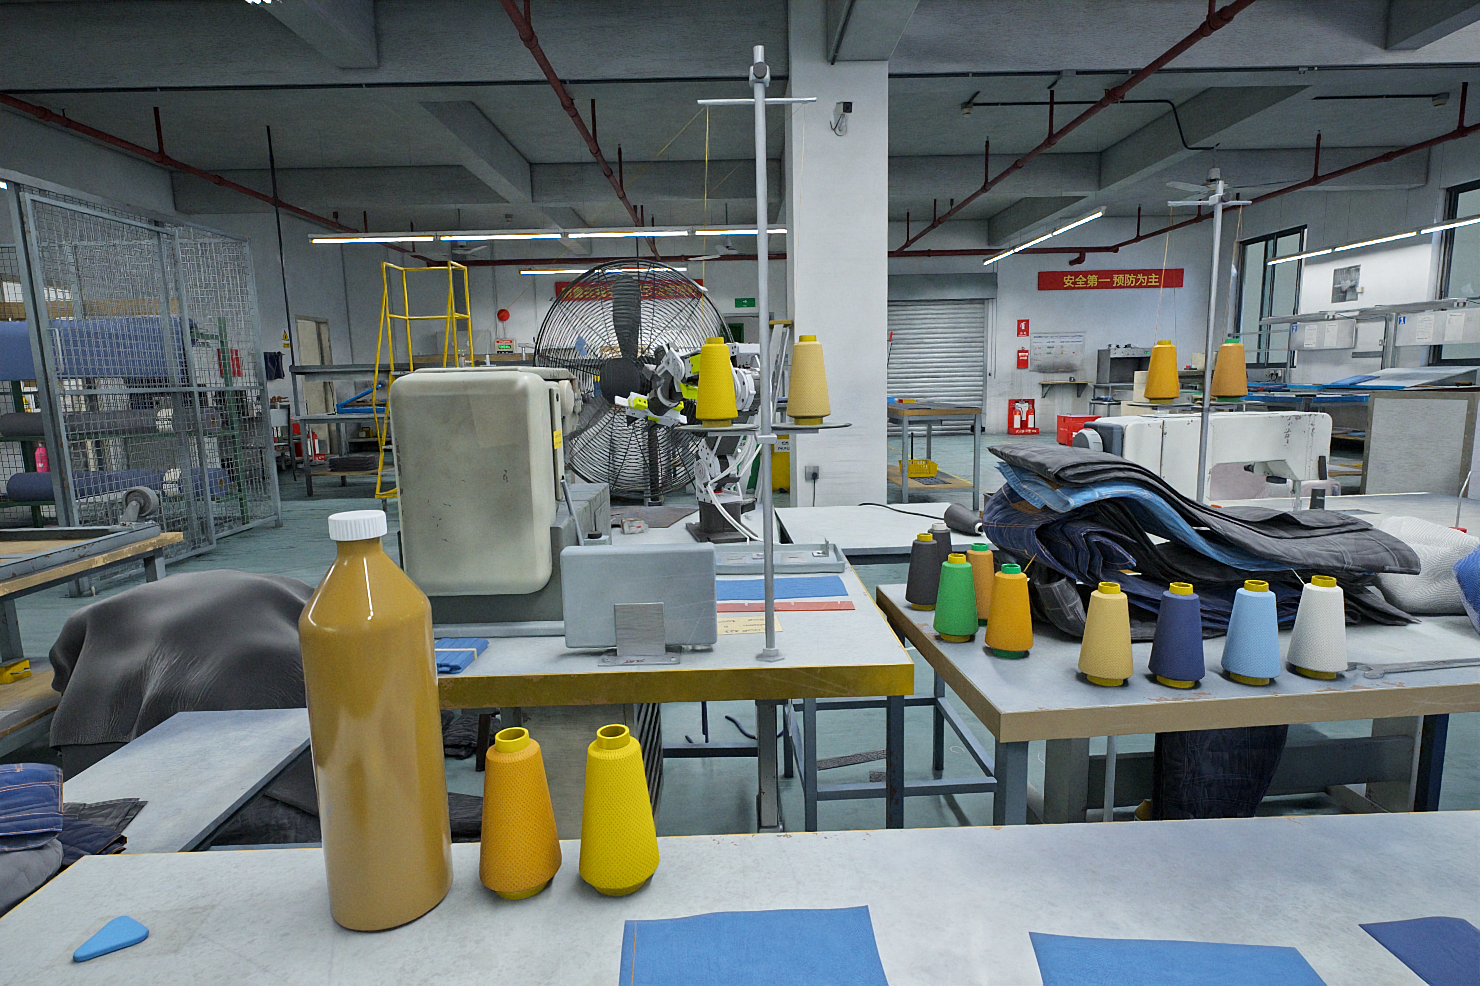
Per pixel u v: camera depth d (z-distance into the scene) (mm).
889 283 12477
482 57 4947
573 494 1325
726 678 926
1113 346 12565
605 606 960
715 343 975
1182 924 499
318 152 8138
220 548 5380
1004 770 843
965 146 8488
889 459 9789
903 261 12723
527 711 959
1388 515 1735
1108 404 10739
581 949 490
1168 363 1372
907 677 930
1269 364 11842
